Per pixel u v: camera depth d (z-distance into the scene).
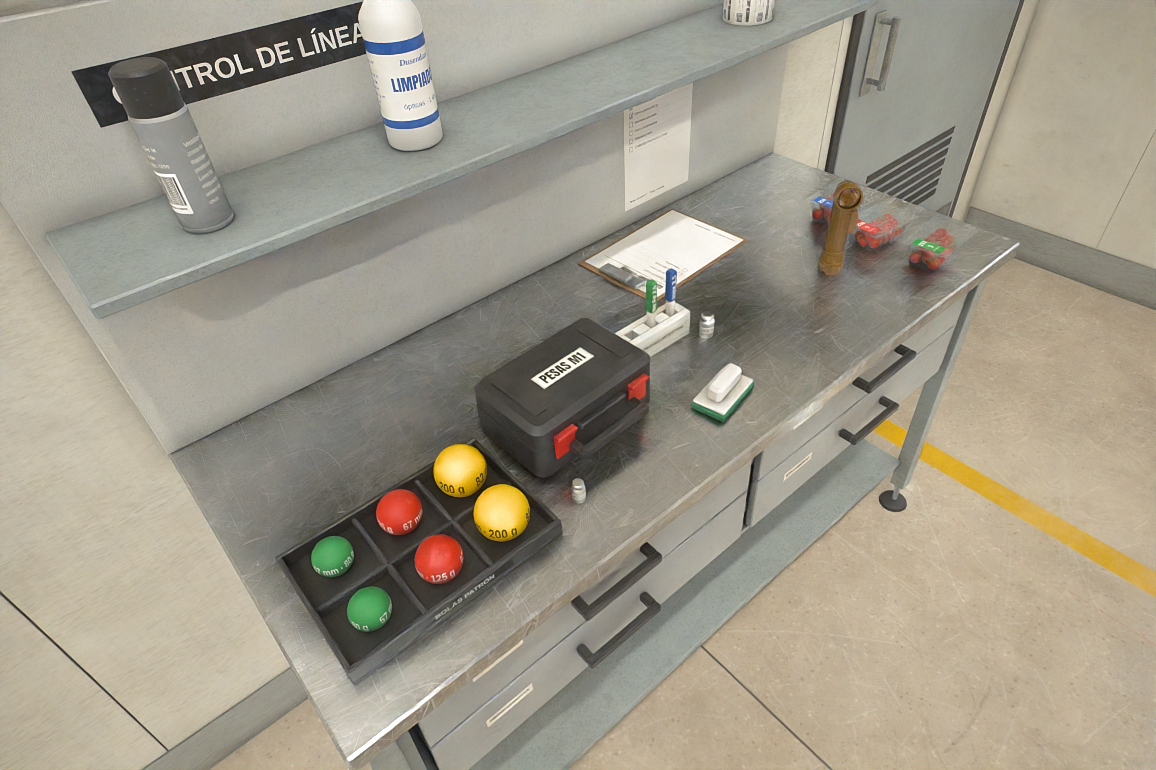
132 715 1.528
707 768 1.676
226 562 1.477
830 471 2.047
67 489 1.196
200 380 1.221
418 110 1.074
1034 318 2.798
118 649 1.413
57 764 1.455
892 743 1.697
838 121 2.137
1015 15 2.533
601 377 1.165
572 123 1.173
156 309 1.120
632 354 1.203
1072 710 1.734
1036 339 2.708
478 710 1.093
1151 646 1.839
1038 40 2.678
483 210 1.430
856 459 2.075
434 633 0.976
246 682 1.684
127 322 1.102
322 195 1.022
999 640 1.866
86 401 1.146
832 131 2.156
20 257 1.000
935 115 2.511
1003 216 3.057
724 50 1.365
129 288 0.870
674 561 1.302
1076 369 2.580
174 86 0.866
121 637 1.404
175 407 1.216
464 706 1.056
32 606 1.258
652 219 1.748
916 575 2.012
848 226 1.469
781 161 1.932
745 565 1.837
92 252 0.936
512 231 1.505
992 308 2.858
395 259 1.353
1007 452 2.318
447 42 1.214
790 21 1.463
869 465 2.056
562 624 1.134
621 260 1.616
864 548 2.083
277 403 1.333
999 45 2.563
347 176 1.062
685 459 1.178
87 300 0.856
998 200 3.042
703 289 1.524
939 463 2.298
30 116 0.914
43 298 1.041
